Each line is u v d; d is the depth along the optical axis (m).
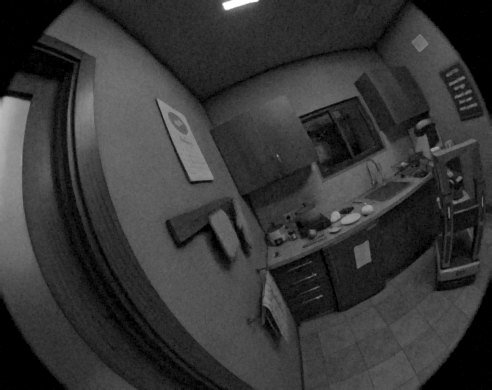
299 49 1.295
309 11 0.696
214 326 0.361
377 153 1.494
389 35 0.753
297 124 1.330
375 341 0.638
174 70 1.070
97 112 0.267
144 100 0.516
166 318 0.239
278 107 1.336
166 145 0.579
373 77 1.092
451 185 0.510
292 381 0.507
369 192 1.489
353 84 1.425
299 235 1.490
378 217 1.056
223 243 0.566
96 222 0.202
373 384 0.292
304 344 1.024
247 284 0.718
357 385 0.366
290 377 0.522
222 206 0.828
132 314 0.190
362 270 1.083
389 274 1.130
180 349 0.214
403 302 0.762
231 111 1.724
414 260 1.044
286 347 0.727
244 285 0.682
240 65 1.366
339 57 1.389
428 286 0.653
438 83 0.554
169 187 0.495
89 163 0.218
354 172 1.569
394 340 0.517
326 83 1.495
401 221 1.012
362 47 1.256
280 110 1.337
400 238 1.025
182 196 0.551
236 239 0.706
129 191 0.323
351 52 1.331
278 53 1.314
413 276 0.898
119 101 0.361
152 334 0.197
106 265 0.196
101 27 0.233
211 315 0.379
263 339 0.553
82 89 0.202
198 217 0.497
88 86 0.221
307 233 1.296
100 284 0.186
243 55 1.218
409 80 0.953
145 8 0.360
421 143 1.151
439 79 0.500
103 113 0.288
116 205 0.272
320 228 1.337
